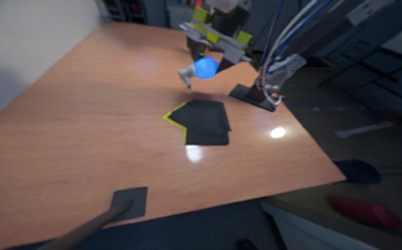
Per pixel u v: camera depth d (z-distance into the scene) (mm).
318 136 1458
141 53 561
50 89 343
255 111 428
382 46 1542
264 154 321
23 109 292
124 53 536
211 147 309
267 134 368
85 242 646
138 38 662
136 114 336
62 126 281
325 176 308
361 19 212
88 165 239
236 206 862
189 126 319
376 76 3385
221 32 227
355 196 1052
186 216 782
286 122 417
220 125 331
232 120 381
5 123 264
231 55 252
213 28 228
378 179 956
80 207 199
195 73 324
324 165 329
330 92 2271
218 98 441
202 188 246
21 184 205
